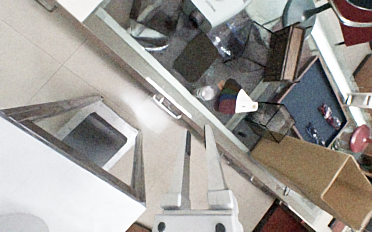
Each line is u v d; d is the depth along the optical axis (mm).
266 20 1415
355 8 778
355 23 353
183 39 534
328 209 337
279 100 422
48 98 1002
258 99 656
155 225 104
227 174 1599
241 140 697
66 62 998
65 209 361
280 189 542
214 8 284
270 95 704
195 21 316
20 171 320
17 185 323
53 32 950
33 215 341
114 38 300
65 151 361
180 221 98
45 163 332
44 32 937
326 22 1654
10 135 304
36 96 981
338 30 1734
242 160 461
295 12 392
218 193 106
